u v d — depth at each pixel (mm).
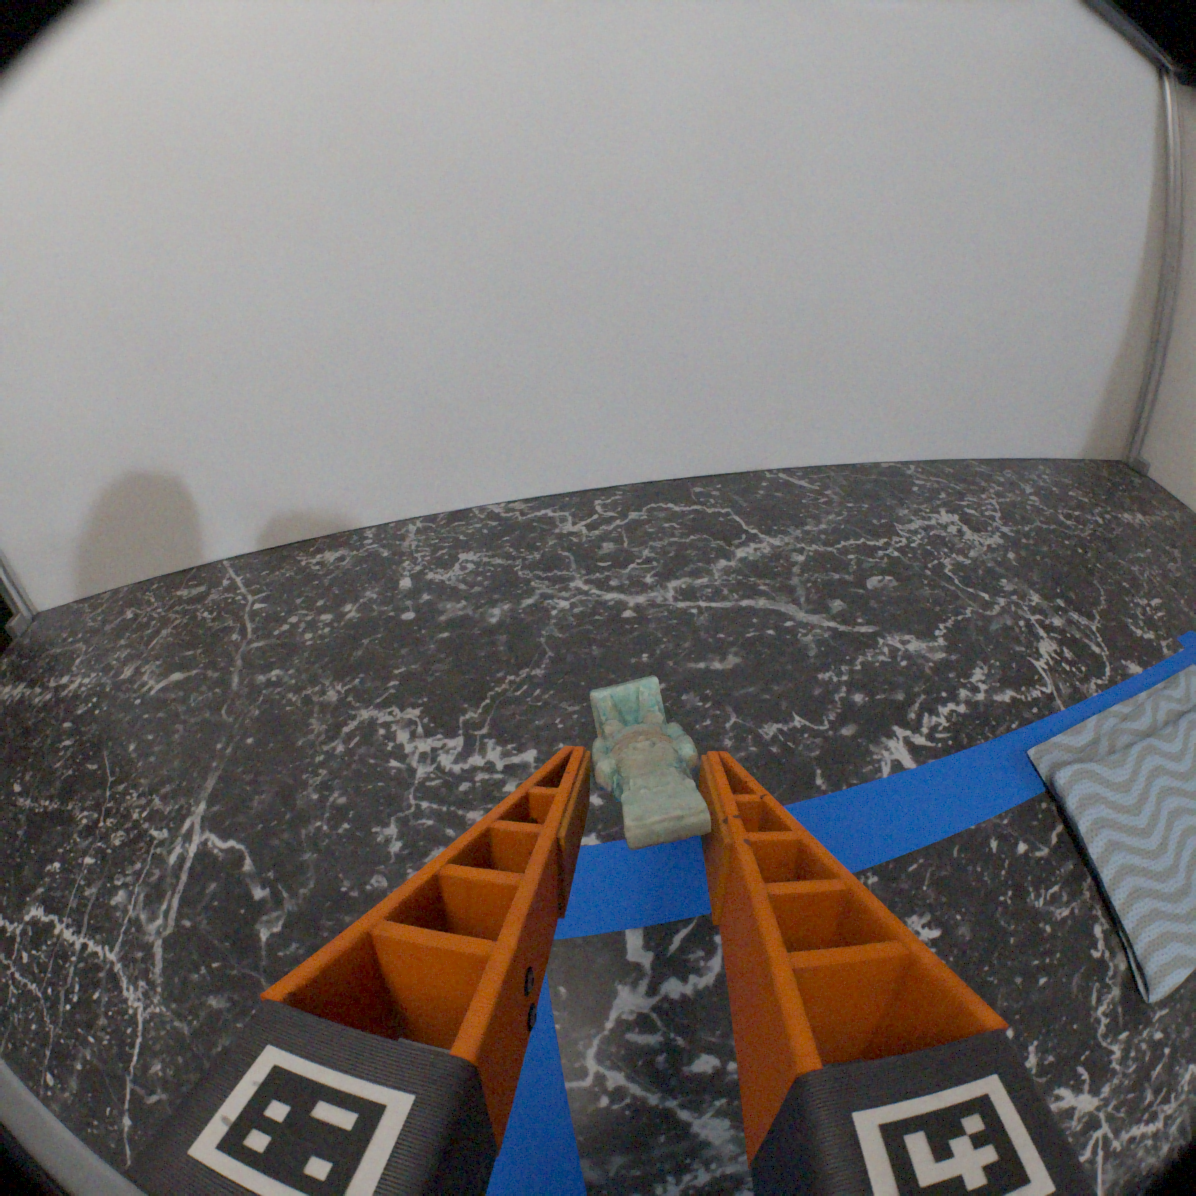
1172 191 190
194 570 357
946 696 213
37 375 222
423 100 198
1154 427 372
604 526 343
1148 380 352
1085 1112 62
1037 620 243
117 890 153
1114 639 222
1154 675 195
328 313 272
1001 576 276
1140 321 311
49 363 222
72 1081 76
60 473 276
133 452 289
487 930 56
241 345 269
